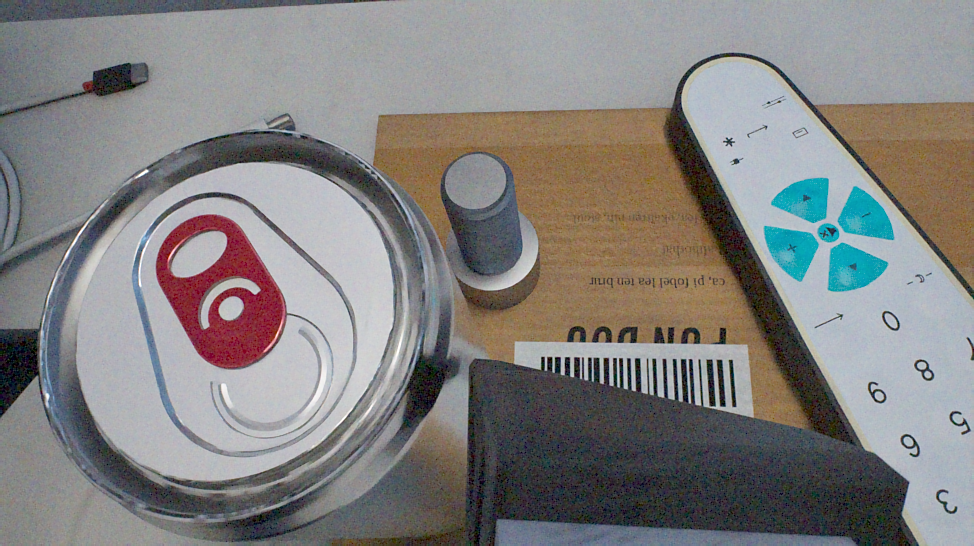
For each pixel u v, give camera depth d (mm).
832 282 208
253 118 285
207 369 89
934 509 182
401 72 284
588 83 272
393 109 278
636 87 269
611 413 58
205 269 95
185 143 284
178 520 81
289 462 83
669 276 236
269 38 299
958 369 195
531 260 222
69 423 89
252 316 90
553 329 234
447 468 118
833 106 251
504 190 182
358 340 88
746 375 222
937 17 264
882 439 191
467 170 185
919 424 191
